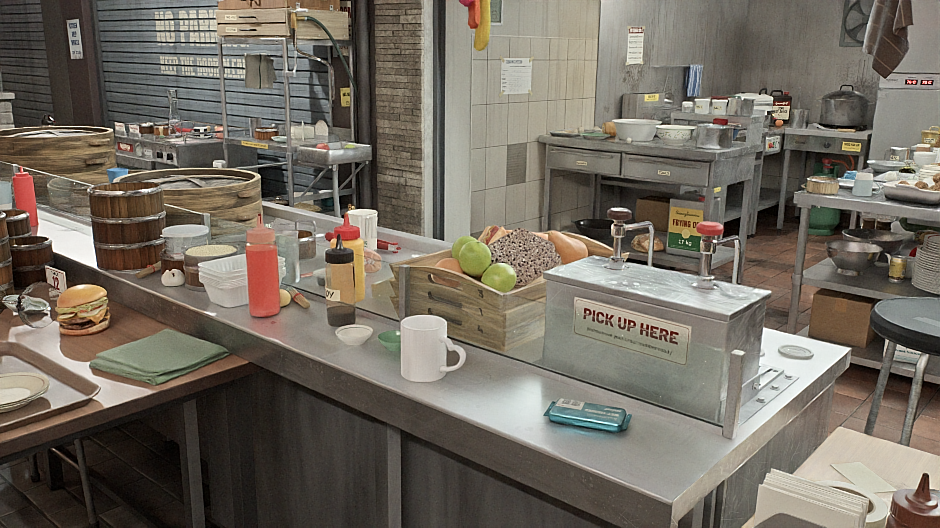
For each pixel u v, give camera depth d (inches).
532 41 192.99
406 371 55.47
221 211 96.97
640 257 189.49
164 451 113.49
